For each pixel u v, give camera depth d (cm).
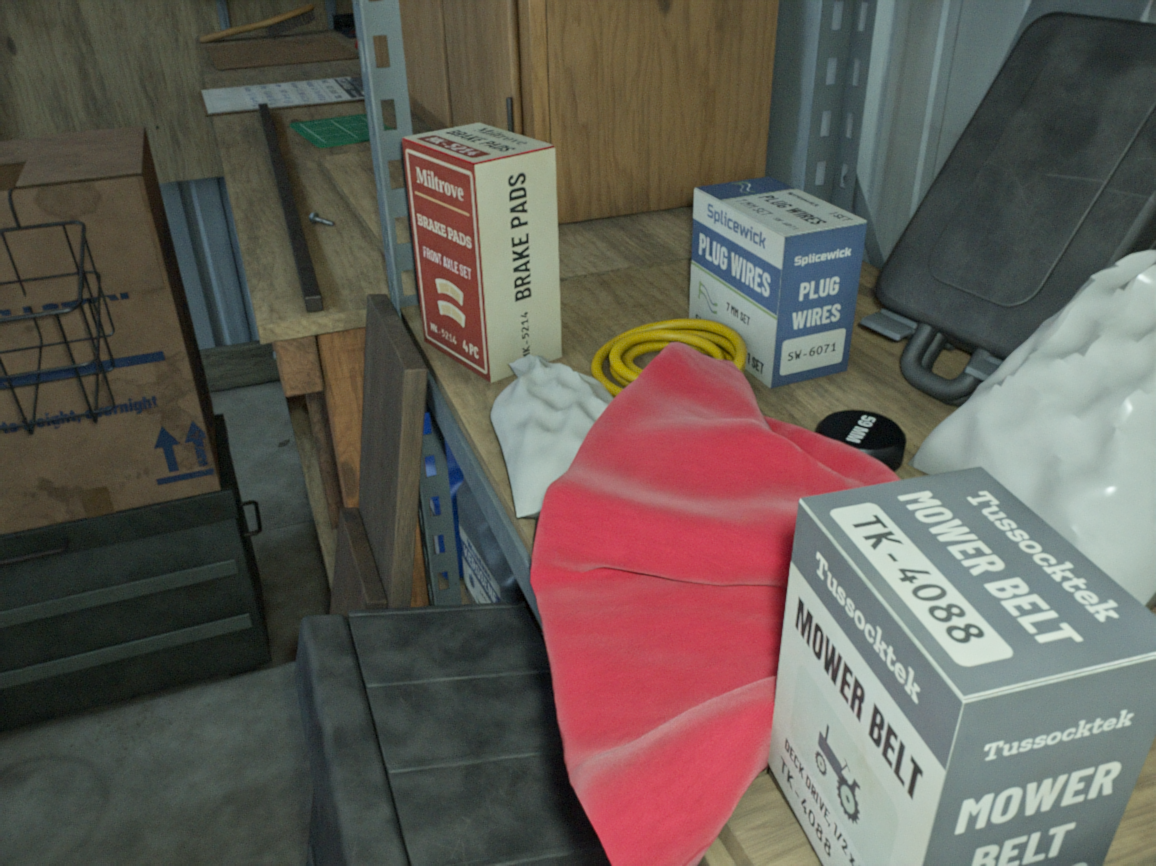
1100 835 29.9
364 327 92.7
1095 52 65.6
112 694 192.7
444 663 80.2
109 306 158.2
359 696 74.4
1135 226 60.7
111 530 175.7
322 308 89.3
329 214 114.8
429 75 140.3
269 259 101.8
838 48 92.2
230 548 186.8
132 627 187.2
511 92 104.5
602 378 73.1
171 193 284.3
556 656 47.4
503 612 88.2
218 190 288.6
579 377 66.0
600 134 106.4
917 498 32.4
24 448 164.0
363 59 76.5
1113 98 63.5
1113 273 54.5
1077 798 28.4
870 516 31.5
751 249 71.4
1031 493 52.7
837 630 31.2
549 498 51.9
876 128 104.7
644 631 48.5
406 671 78.3
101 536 175.6
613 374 74.3
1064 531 49.9
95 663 187.3
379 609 84.4
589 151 106.9
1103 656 25.8
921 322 70.5
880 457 61.4
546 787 70.5
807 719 34.6
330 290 93.9
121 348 162.0
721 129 111.4
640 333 77.3
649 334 77.6
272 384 318.2
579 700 45.0
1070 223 63.3
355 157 132.9
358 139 145.6
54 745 187.3
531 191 70.1
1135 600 27.7
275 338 88.0
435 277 76.2
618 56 103.0
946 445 59.0
